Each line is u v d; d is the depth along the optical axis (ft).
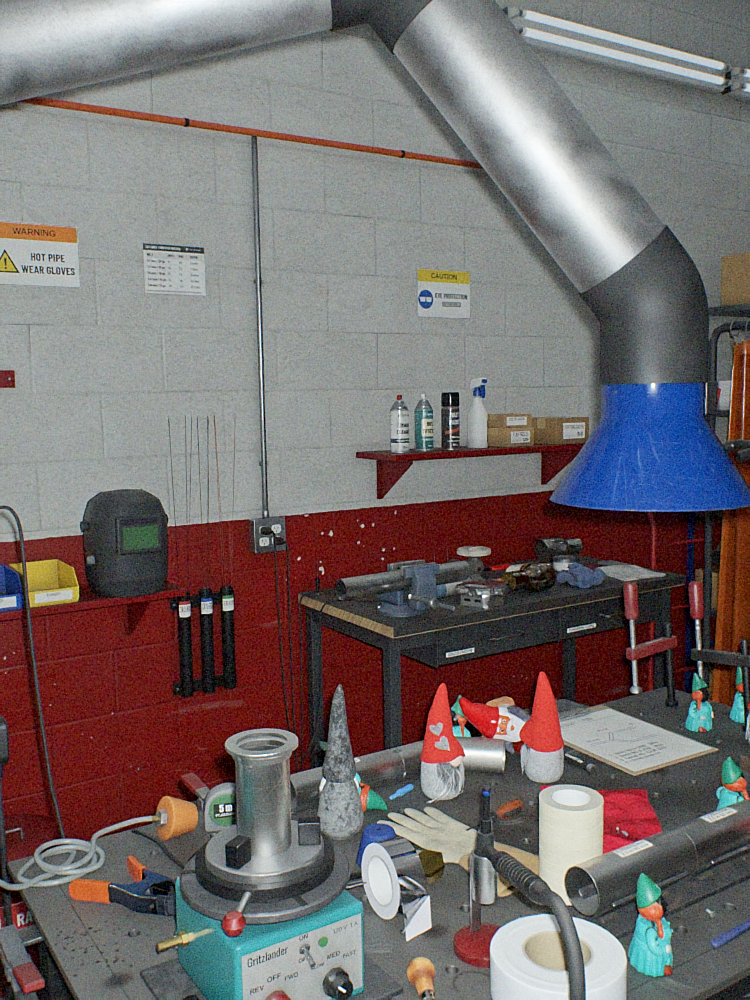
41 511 9.174
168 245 9.621
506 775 5.725
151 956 3.935
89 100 9.083
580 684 13.408
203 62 9.658
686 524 14.347
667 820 5.092
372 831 4.511
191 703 10.202
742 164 14.325
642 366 4.425
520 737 5.681
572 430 11.952
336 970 3.507
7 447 8.953
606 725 6.502
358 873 4.528
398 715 9.466
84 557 9.035
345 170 10.654
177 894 3.766
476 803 5.343
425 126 11.181
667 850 4.220
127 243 9.399
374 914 4.223
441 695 5.385
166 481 9.832
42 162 8.901
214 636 10.280
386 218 11.000
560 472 12.843
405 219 11.143
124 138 9.294
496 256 11.925
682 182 13.647
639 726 6.472
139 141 9.376
